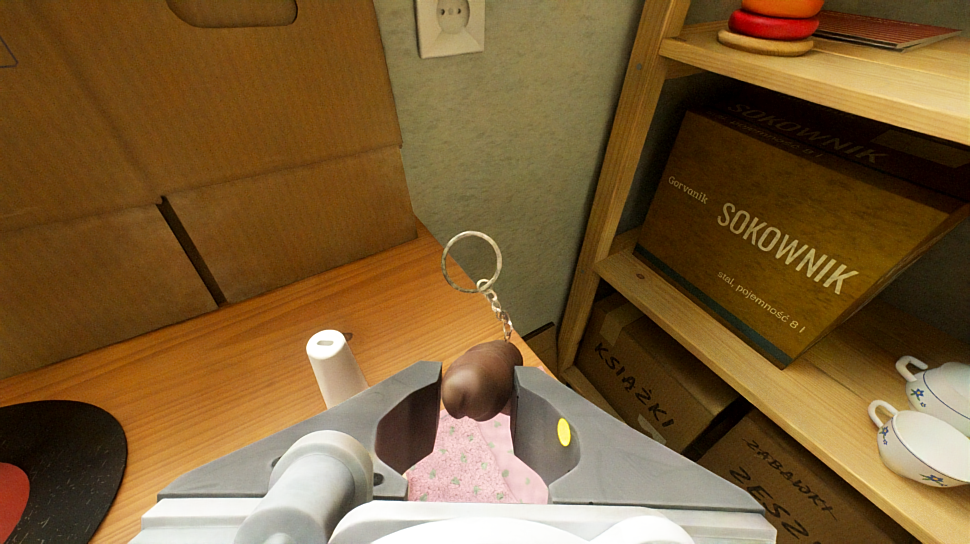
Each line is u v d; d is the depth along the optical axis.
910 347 0.671
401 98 0.427
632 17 0.544
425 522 0.050
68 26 0.241
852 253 0.487
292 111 0.321
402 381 0.124
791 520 0.672
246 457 0.078
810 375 0.615
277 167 0.330
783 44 0.452
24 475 0.247
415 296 0.377
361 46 0.331
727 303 0.657
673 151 0.647
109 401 0.284
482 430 0.279
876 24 0.573
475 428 0.280
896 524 0.562
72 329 0.298
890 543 0.553
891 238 0.452
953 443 0.499
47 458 0.255
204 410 0.282
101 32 0.249
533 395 0.124
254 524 0.052
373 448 0.085
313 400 0.292
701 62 0.478
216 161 0.304
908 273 0.728
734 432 0.701
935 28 0.560
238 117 0.302
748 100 0.652
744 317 0.639
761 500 0.709
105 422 0.272
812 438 0.539
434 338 0.341
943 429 0.504
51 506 0.235
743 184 0.568
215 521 0.064
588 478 0.080
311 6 0.302
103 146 0.268
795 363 0.630
